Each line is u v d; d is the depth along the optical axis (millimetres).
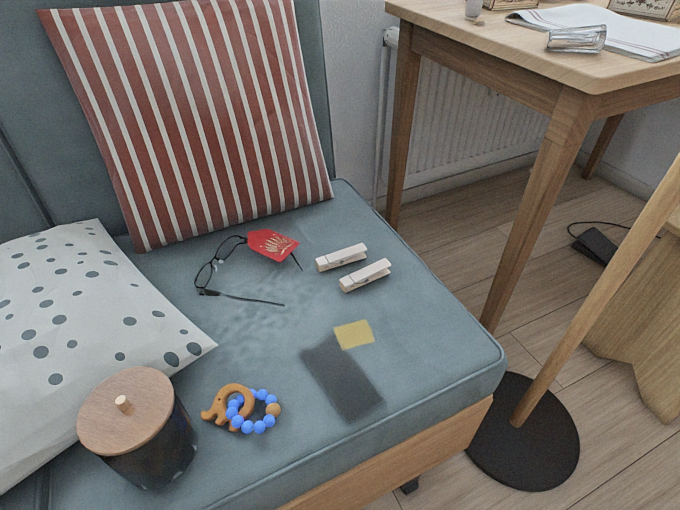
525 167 1782
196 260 736
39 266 555
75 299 508
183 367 528
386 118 1267
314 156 797
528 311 1180
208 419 501
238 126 681
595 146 1618
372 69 1179
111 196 798
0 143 692
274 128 716
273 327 625
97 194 786
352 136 1295
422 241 1416
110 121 644
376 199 1422
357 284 670
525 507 809
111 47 610
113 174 681
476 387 581
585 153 1756
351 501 684
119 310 520
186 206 706
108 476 466
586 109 611
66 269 561
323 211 843
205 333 616
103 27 610
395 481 732
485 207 1563
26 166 722
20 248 590
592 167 1658
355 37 1097
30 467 432
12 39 627
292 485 496
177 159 672
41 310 491
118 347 491
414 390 546
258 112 694
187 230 742
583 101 597
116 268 594
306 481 507
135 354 496
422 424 574
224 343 602
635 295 914
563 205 1568
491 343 607
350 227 803
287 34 720
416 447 654
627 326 954
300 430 505
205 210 725
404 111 1049
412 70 981
